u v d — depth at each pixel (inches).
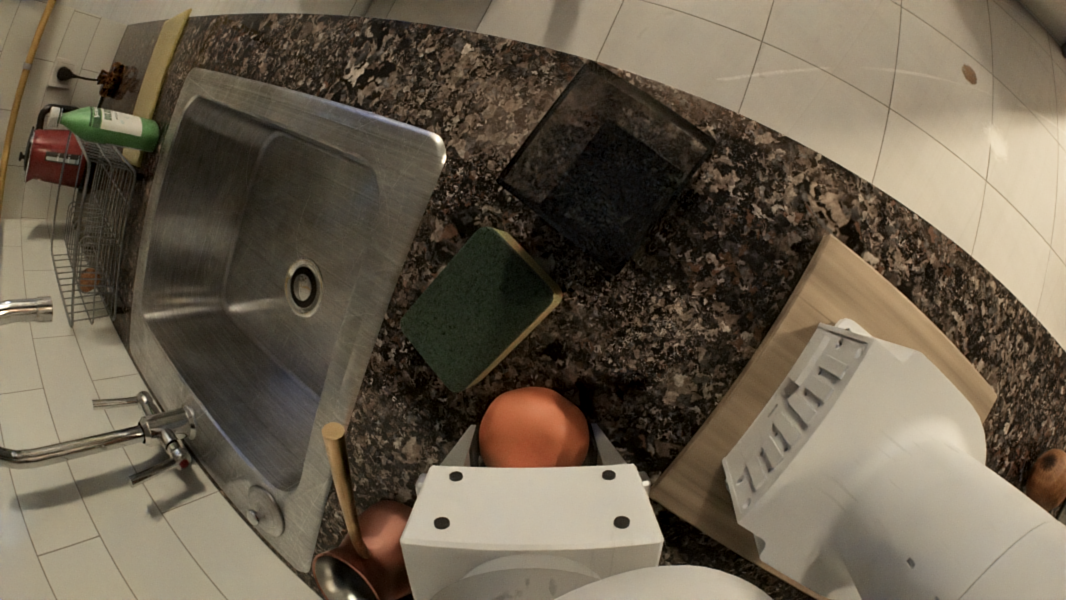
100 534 10.18
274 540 15.69
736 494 7.06
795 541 5.74
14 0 11.15
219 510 16.37
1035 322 5.37
